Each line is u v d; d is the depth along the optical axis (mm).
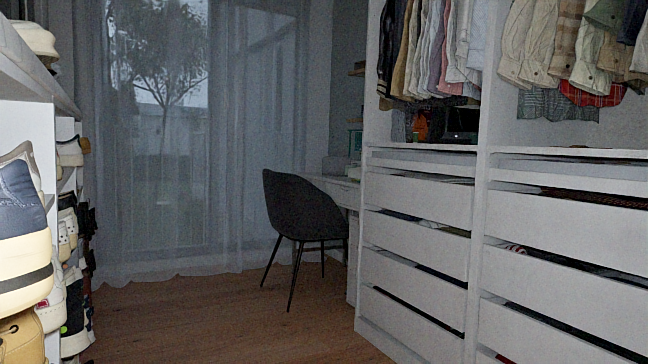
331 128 3571
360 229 2134
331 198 2434
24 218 267
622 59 1132
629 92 1566
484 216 1466
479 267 1480
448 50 1639
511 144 1493
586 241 1150
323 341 2070
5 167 263
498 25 1400
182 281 2856
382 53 1991
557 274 1223
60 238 858
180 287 2742
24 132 755
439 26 1687
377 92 2027
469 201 1504
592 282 1139
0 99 720
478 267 1478
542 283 1264
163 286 2751
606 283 1108
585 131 1689
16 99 703
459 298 1554
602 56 1124
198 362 1844
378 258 2002
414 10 1824
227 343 2019
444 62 1677
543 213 1257
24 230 267
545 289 1256
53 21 2626
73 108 1292
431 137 1916
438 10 1691
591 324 1144
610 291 1100
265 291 2718
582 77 1158
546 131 1576
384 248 1958
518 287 1336
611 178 1103
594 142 1674
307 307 2481
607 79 1171
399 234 1858
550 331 1246
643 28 1043
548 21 1278
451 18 1630
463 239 1532
